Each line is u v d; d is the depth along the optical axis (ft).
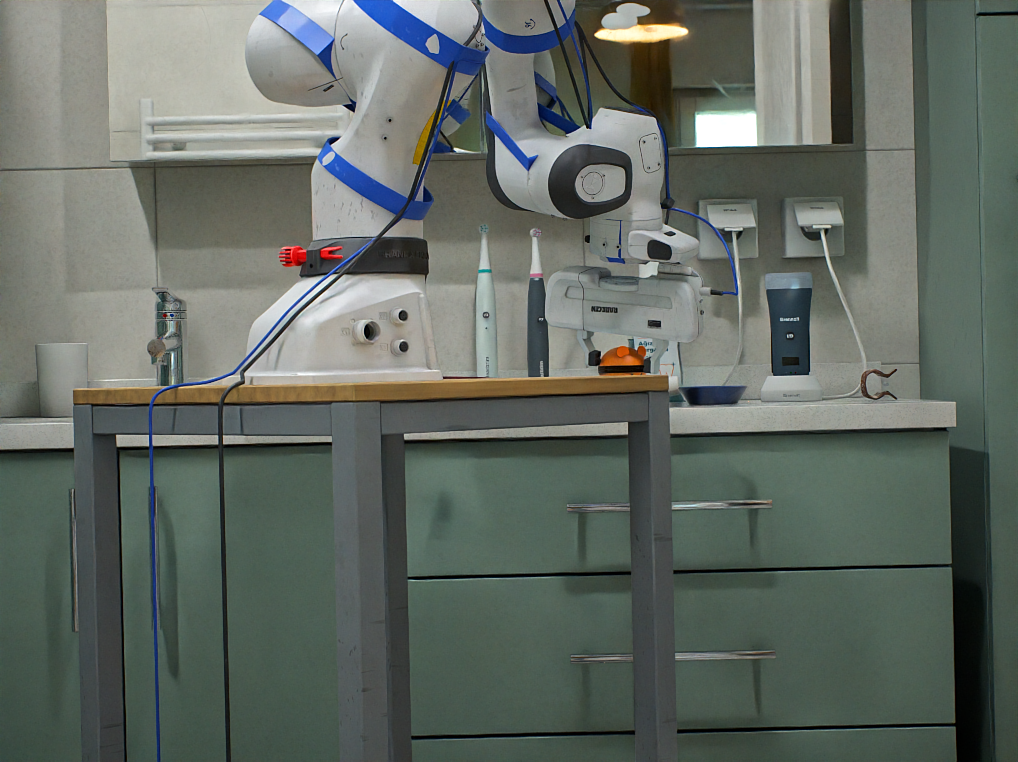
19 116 9.729
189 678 8.206
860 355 9.759
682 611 8.215
